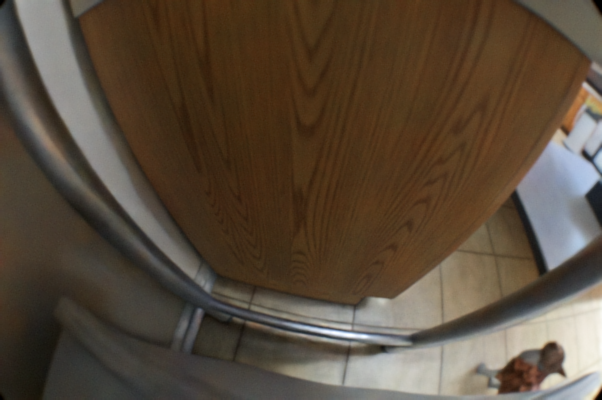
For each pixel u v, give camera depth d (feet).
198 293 1.215
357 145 0.654
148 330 1.174
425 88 0.463
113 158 0.838
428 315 1.899
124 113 0.713
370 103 0.539
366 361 1.665
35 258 0.447
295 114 0.617
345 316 1.953
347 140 0.648
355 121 0.592
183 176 0.960
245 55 0.498
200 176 0.933
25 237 0.406
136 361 0.254
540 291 0.407
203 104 0.640
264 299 2.056
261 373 0.976
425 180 0.689
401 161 0.657
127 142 0.908
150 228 1.197
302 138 0.678
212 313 1.500
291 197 0.913
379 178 0.733
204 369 0.497
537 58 0.271
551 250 1.445
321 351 1.744
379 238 1.011
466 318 0.778
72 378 0.216
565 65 0.231
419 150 0.608
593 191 1.772
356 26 0.394
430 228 0.875
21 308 0.342
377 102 0.532
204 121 0.694
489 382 1.281
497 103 0.413
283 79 0.538
